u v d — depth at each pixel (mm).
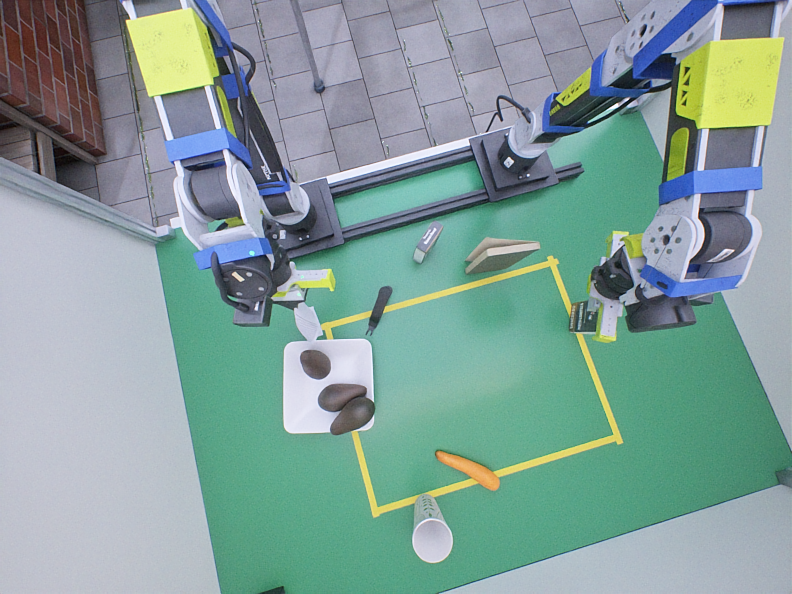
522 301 695
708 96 254
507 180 680
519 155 622
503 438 655
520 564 622
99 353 510
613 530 629
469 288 700
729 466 644
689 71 264
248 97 401
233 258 301
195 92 292
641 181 732
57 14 1623
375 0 1834
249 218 305
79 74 1664
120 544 458
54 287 469
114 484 474
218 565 626
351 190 721
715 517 605
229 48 349
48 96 1446
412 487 643
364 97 1747
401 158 748
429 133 1713
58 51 1568
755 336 653
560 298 695
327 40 1799
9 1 1377
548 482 643
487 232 718
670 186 287
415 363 678
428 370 676
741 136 263
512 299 696
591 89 390
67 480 414
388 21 1813
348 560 625
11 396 381
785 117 520
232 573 624
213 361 682
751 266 625
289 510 639
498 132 712
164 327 674
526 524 632
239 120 420
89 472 444
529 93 1742
